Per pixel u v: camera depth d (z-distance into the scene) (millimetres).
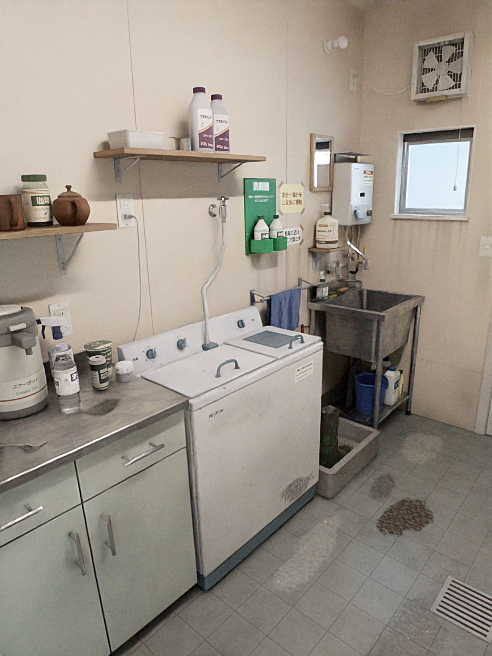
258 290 2269
